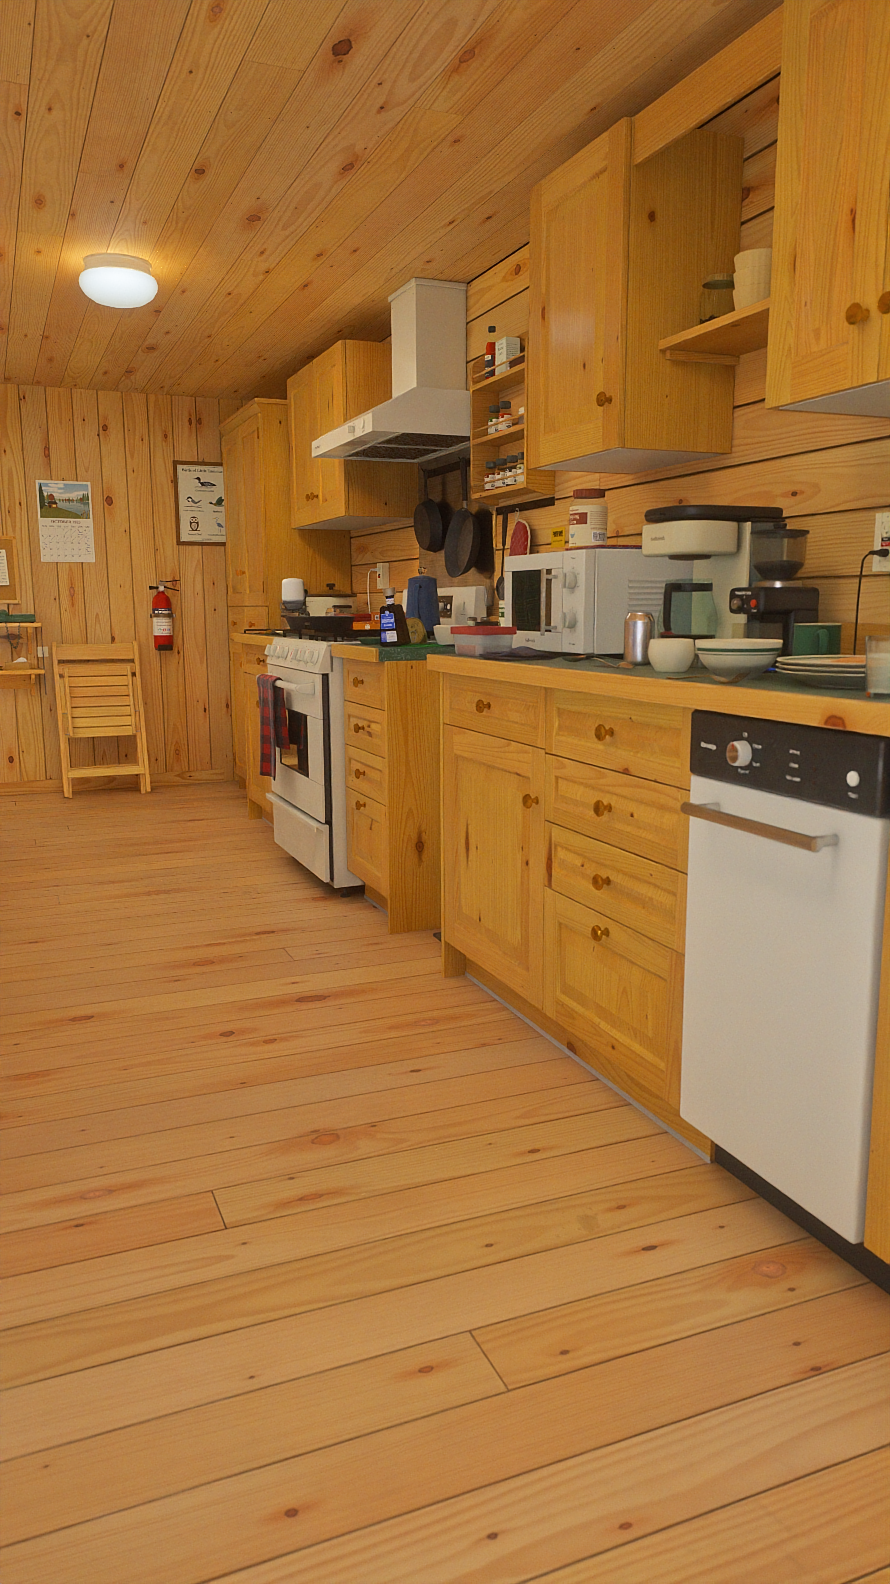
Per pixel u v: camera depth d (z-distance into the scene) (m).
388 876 3.512
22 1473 1.355
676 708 1.970
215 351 5.101
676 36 2.293
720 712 1.869
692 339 2.468
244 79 2.471
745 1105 1.845
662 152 2.497
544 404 2.897
